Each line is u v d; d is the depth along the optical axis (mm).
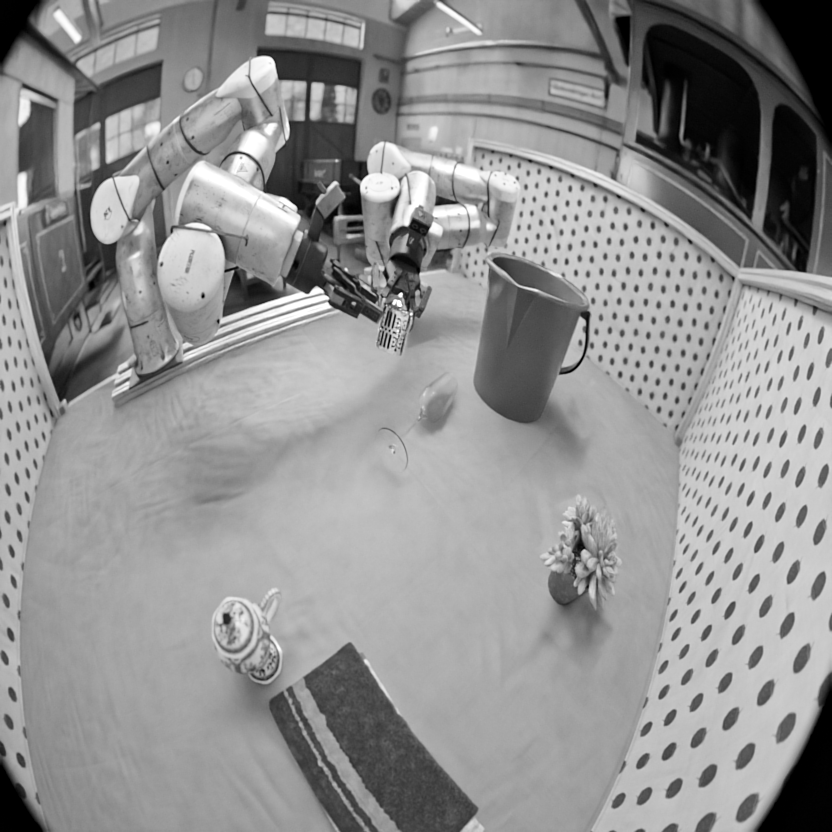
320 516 450
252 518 424
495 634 349
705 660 155
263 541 402
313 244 394
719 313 499
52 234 819
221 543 383
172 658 246
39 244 649
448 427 631
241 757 199
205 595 322
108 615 234
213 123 369
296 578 375
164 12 1848
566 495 531
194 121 344
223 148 4922
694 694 140
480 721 269
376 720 249
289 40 4348
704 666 151
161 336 582
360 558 412
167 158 351
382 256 752
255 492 458
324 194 366
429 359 811
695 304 577
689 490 482
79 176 5811
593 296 922
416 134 7102
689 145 1026
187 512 401
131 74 2287
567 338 555
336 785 193
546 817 166
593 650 319
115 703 160
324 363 739
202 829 113
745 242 567
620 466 605
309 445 548
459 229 732
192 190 270
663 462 635
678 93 897
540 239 1037
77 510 311
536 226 1031
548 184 921
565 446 633
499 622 361
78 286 1409
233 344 733
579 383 855
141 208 382
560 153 4332
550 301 491
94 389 549
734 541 205
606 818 128
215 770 175
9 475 167
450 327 972
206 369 670
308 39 4601
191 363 660
